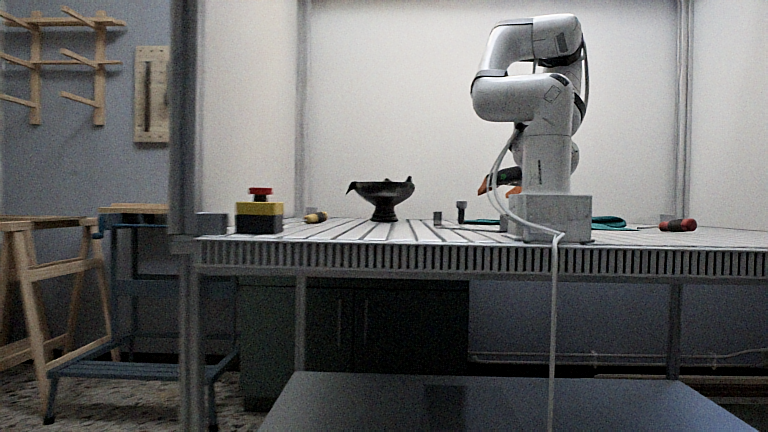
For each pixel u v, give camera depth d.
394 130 1.815
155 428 1.832
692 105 1.740
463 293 1.916
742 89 1.476
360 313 1.925
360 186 1.510
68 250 2.481
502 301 2.448
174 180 0.826
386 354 1.928
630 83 1.785
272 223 0.880
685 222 1.170
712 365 2.386
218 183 1.043
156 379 1.829
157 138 2.431
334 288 1.925
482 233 1.029
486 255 0.785
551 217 0.822
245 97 1.210
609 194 1.798
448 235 0.944
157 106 2.427
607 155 1.795
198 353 0.845
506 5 1.791
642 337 2.441
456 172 1.813
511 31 1.010
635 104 1.787
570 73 1.030
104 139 2.463
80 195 2.473
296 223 1.317
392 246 0.792
